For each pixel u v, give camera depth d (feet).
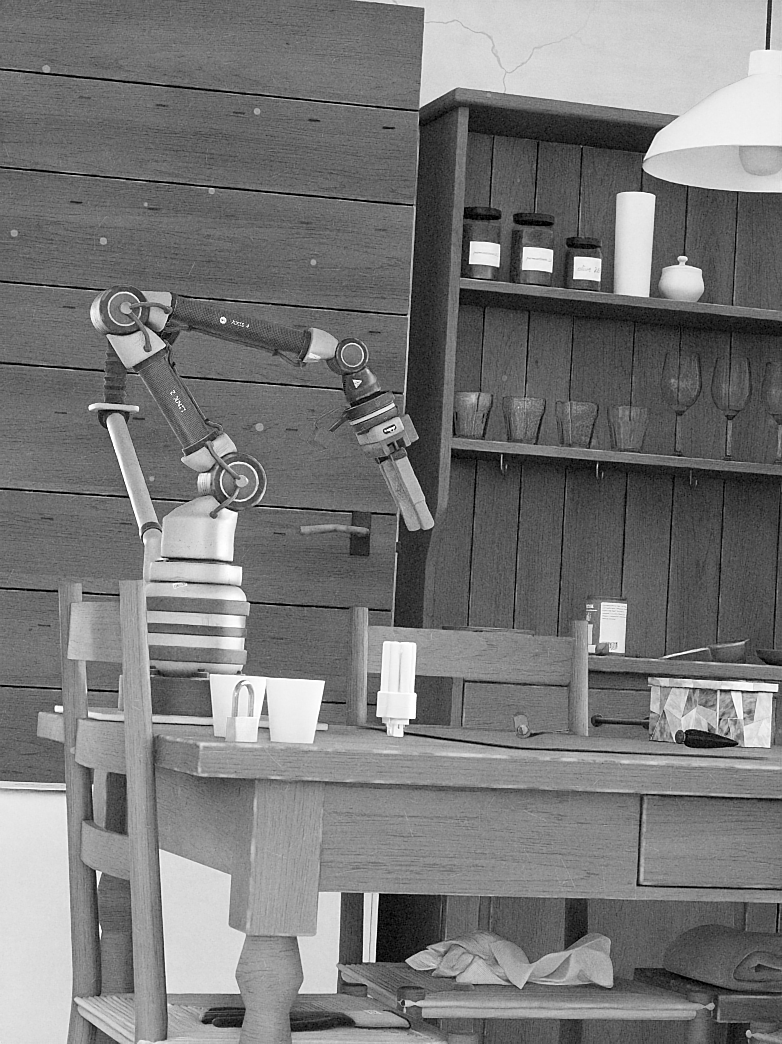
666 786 8.957
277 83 15.587
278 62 15.594
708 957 11.131
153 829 8.916
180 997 9.957
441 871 8.855
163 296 10.718
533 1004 10.479
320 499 15.541
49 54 15.299
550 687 15.317
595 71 17.018
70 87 15.320
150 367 10.693
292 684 8.860
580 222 16.895
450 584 16.529
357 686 11.589
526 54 16.868
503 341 16.697
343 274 15.627
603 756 9.196
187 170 15.450
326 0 15.673
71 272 15.275
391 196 15.712
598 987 11.006
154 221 15.393
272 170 15.561
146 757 8.914
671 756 9.632
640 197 16.330
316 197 15.672
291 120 15.598
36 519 15.174
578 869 9.014
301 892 8.669
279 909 8.643
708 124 10.259
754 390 17.251
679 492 17.052
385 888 8.790
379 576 15.600
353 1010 9.874
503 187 16.733
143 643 8.929
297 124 15.605
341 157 15.655
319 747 8.578
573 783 8.849
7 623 15.113
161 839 10.167
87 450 15.253
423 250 16.372
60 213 15.275
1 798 14.234
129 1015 9.428
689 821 9.138
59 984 14.208
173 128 15.442
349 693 11.598
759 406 17.259
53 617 15.172
